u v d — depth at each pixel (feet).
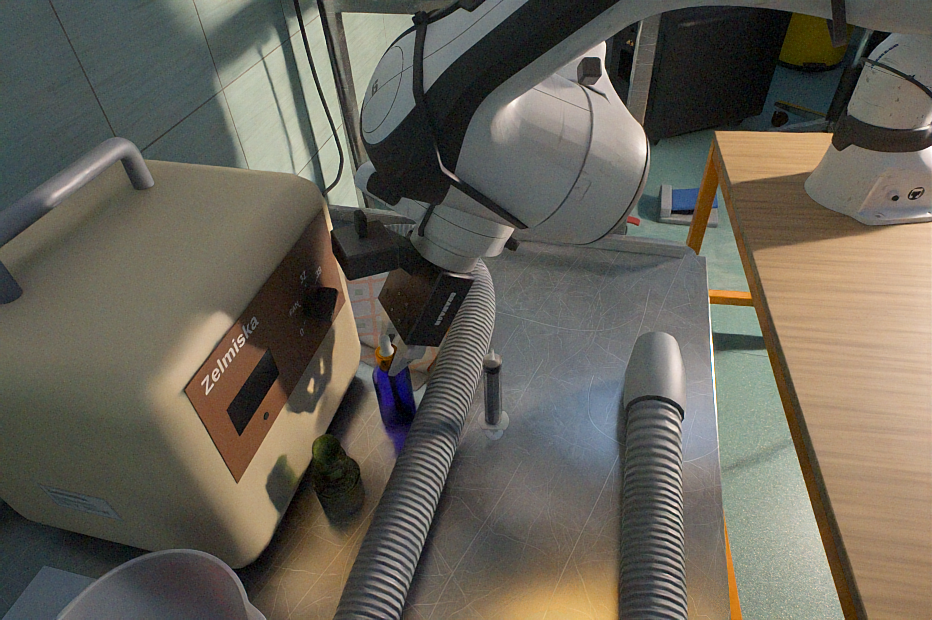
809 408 2.266
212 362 1.250
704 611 1.520
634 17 0.774
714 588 1.560
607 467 1.836
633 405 1.842
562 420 1.973
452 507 1.763
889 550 1.863
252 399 1.418
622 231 3.401
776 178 3.453
